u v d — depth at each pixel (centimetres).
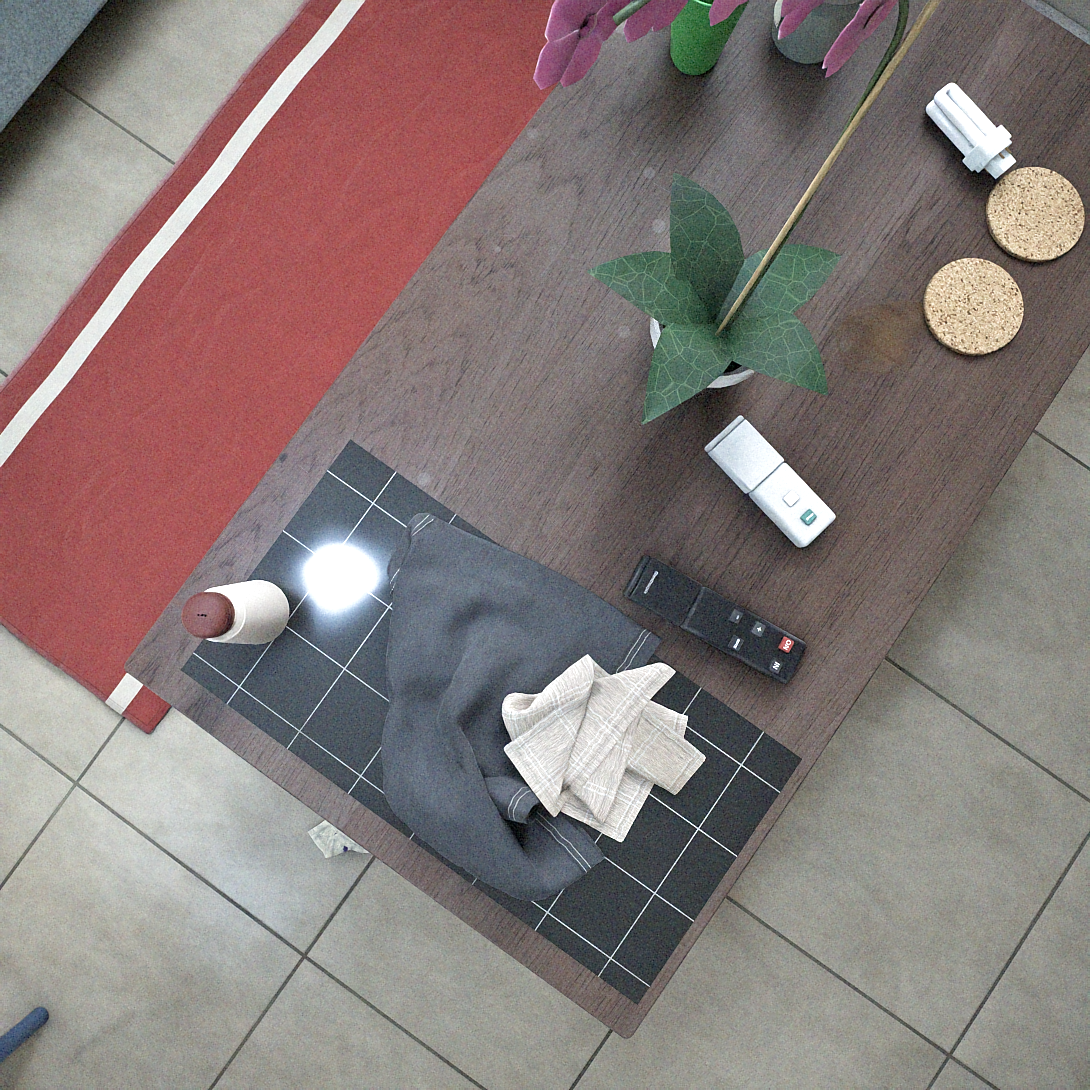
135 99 118.2
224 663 66.3
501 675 64.0
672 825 65.2
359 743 65.7
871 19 27.5
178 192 115.8
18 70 100.5
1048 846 108.8
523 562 66.8
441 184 116.4
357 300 114.9
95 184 117.0
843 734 110.1
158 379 113.8
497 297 69.2
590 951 64.3
